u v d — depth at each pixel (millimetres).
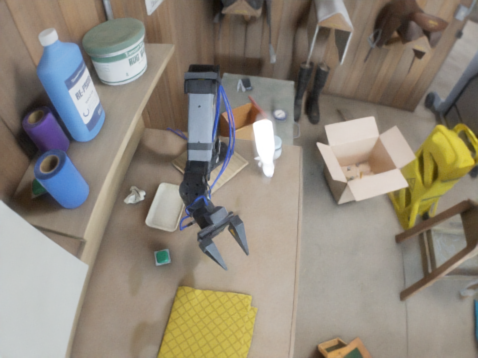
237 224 675
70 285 374
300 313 1600
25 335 262
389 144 1832
